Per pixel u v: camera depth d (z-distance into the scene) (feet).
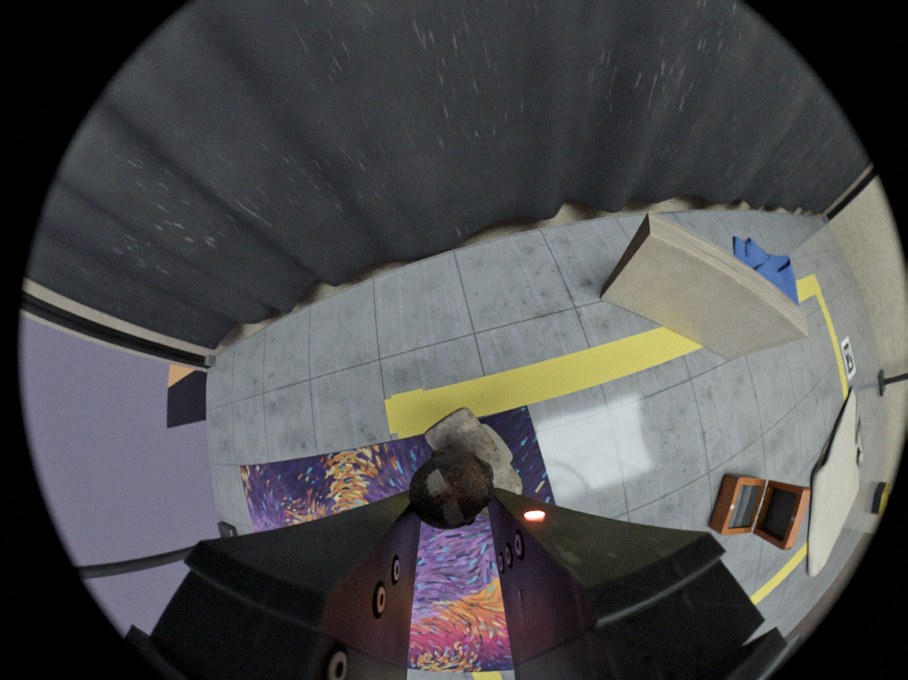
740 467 0.453
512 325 0.733
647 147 0.465
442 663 0.444
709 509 0.451
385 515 0.177
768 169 0.392
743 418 0.493
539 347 0.702
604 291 0.663
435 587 0.558
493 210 0.779
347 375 0.798
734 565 0.333
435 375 0.739
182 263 0.488
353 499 0.678
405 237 0.750
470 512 0.227
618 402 0.618
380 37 0.184
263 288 0.755
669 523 0.482
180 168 0.224
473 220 0.793
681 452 0.534
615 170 0.585
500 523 0.228
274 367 0.885
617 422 0.605
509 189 0.698
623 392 0.622
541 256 0.773
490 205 0.752
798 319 0.239
